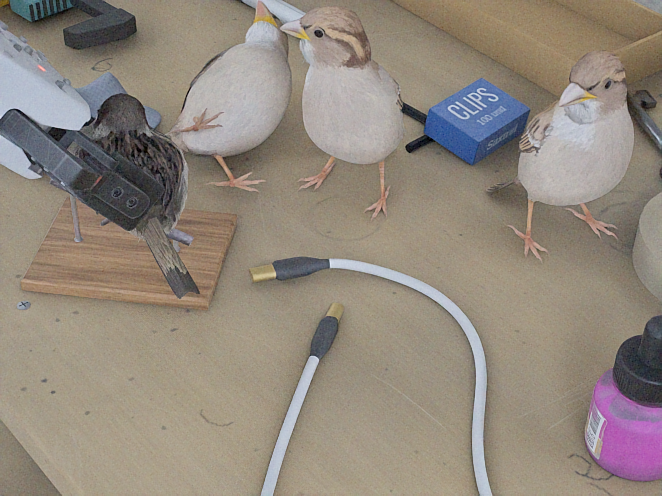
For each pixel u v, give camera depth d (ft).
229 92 2.567
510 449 2.031
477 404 2.087
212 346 2.214
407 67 3.036
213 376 2.153
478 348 2.197
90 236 2.421
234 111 2.572
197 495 1.939
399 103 2.476
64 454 2.001
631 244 2.483
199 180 2.629
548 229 2.517
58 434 2.036
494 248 2.462
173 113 2.841
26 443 2.077
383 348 2.220
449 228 2.512
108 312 2.282
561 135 2.262
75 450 2.008
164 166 2.205
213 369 2.167
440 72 3.019
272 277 2.339
